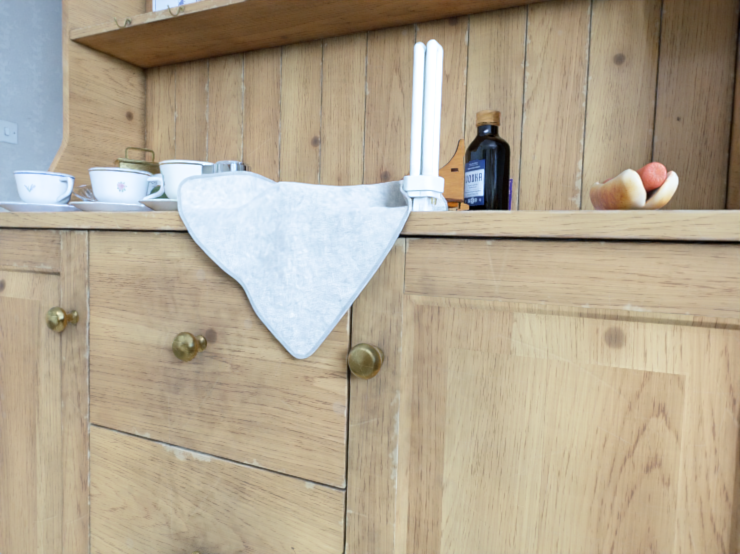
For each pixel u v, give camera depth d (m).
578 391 0.427
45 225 0.695
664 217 0.384
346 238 0.488
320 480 0.538
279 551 0.565
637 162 0.764
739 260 0.375
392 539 0.505
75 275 0.691
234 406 0.584
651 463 0.406
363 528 0.519
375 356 0.473
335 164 0.981
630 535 0.415
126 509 0.668
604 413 0.419
